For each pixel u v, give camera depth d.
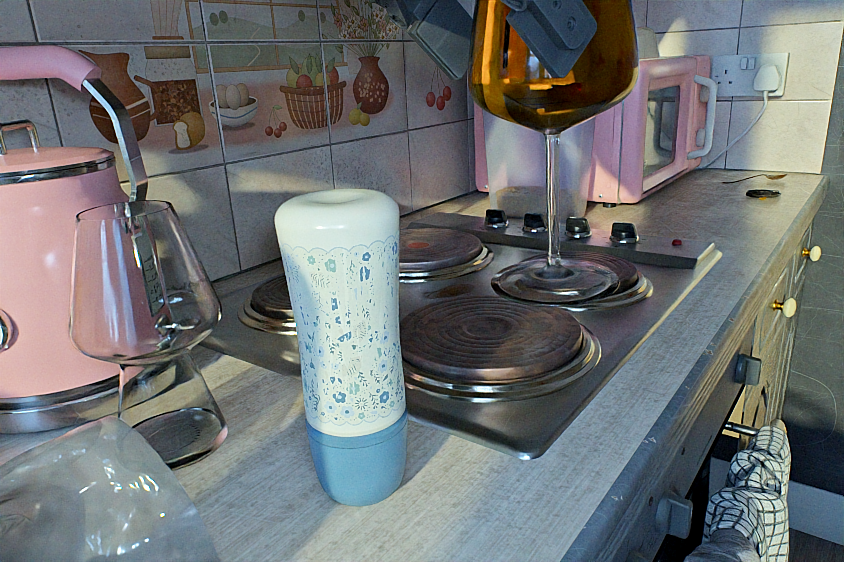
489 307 0.662
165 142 0.774
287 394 0.556
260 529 0.394
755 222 1.019
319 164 0.988
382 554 0.368
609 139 1.093
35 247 0.482
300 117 0.941
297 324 0.368
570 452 0.454
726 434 0.828
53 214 0.494
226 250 0.872
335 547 0.376
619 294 0.708
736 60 1.358
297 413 0.524
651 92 1.116
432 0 0.338
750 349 0.882
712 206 1.136
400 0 0.324
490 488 0.420
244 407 0.538
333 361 0.361
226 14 0.814
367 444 0.379
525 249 0.929
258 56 0.864
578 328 0.600
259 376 0.592
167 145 0.777
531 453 0.449
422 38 0.339
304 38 0.923
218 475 0.449
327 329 0.353
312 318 0.354
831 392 1.475
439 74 1.201
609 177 1.112
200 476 0.449
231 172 0.859
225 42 0.821
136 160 0.531
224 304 0.771
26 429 0.507
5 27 0.620
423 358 0.556
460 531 0.383
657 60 1.092
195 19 0.780
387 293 0.359
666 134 1.246
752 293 0.733
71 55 0.497
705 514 0.791
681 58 1.201
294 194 0.956
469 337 0.593
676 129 1.277
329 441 0.380
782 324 1.188
